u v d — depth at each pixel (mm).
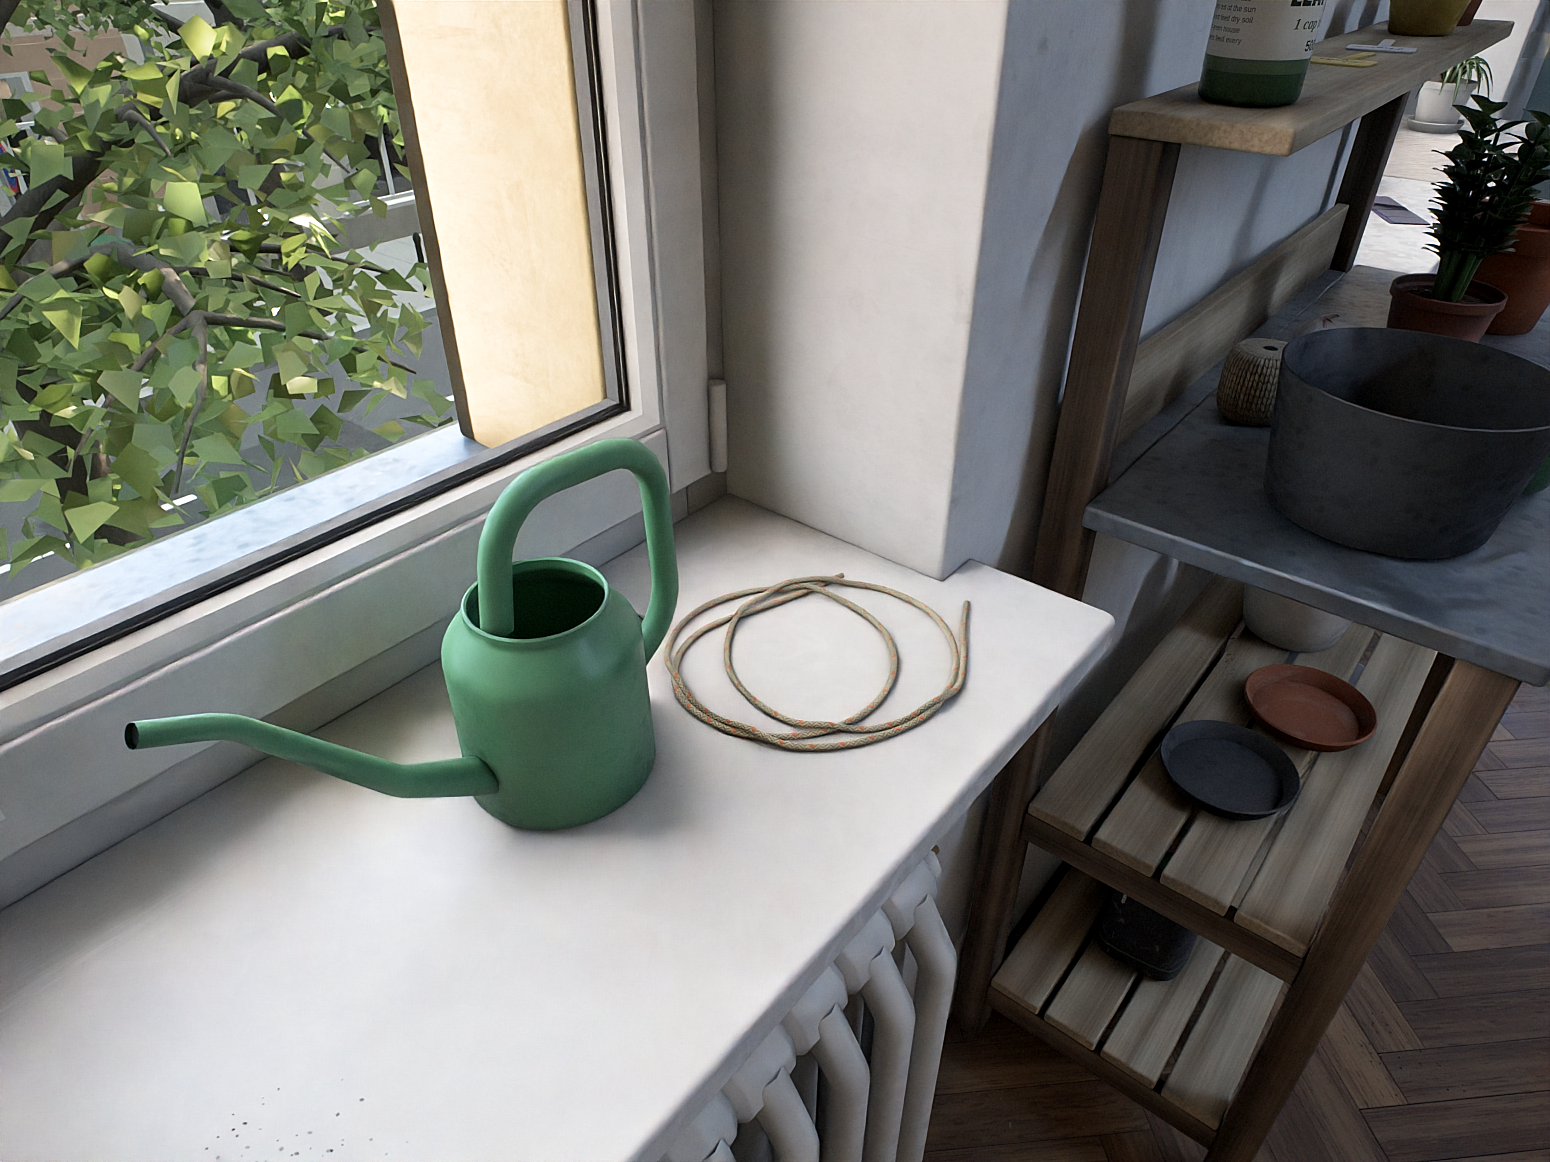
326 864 593
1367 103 787
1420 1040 1376
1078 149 748
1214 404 1058
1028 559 997
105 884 581
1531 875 1607
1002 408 813
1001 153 661
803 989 546
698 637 775
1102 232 777
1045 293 796
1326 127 717
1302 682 1272
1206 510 875
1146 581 1424
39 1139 462
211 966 536
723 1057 496
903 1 645
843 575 839
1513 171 1047
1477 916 1543
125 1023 509
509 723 564
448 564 703
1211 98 740
